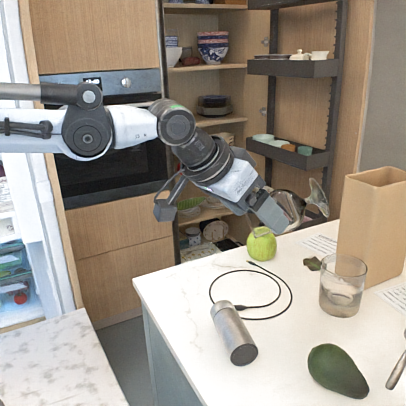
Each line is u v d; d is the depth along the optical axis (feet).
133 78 5.287
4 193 3.533
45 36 4.615
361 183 2.443
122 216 5.925
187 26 7.213
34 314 5.972
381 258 2.612
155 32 5.212
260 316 2.438
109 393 1.865
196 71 7.602
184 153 1.438
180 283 2.807
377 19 9.486
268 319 2.410
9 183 3.413
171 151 6.065
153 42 5.246
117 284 6.309
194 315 2.467
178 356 2.143
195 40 7.378
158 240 6.384
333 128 5.129
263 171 7.101
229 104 7.298
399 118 9.606
